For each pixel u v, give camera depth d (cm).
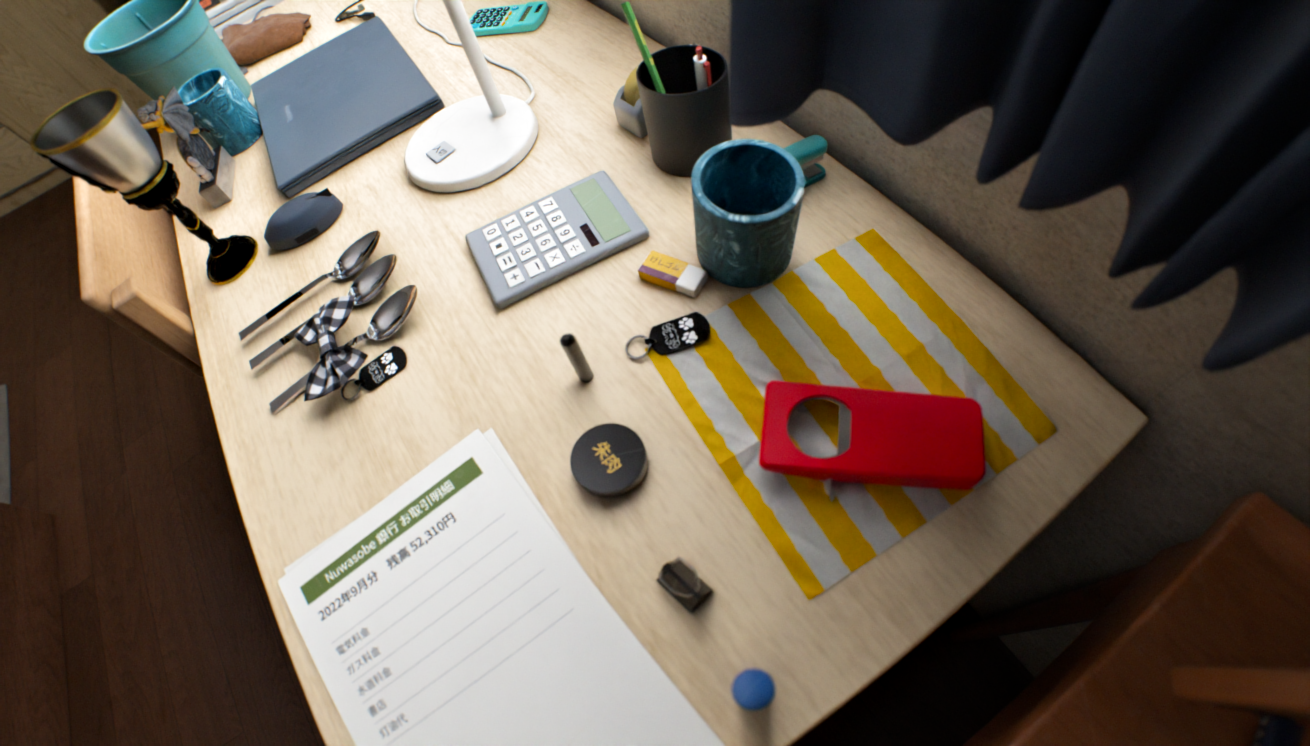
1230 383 34.0
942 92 31.2
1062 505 38.6
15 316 181.5
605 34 72.2
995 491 39.9
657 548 41.9
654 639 39.1
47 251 197.0
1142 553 50.3
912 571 38.5
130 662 116.0
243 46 84.4
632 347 49.7
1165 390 38.9
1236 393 34.0
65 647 119.8
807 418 44.5
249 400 53.5
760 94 33.9
